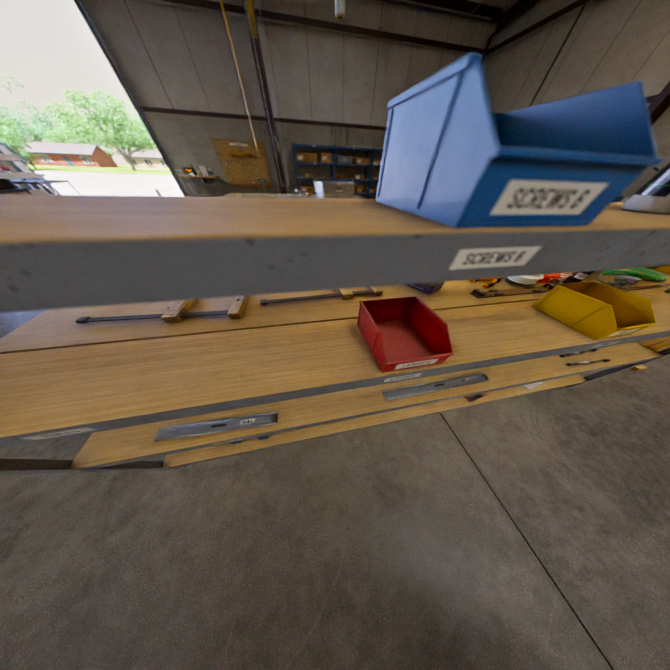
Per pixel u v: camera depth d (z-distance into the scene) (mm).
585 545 762
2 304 125
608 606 654
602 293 554
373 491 870
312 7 4330
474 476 925
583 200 154
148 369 382
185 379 367
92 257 113
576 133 171
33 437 302
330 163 6086
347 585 671
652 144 138
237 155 5912
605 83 3629
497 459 983
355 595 656
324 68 5017
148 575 674
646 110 138
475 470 944
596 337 490
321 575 686
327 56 4879
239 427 615
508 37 4856
